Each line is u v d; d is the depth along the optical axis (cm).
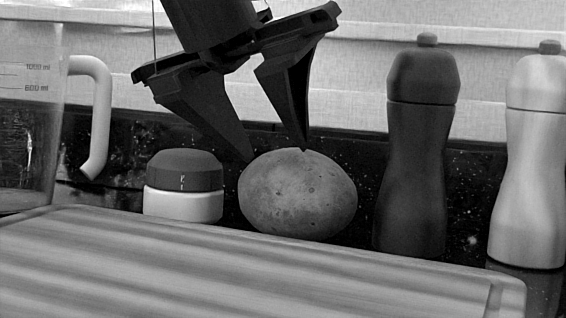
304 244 47.0
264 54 47.7
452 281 41.0
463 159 60.7
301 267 41.9
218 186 57.9
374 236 53.4
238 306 34.9
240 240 46.9
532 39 58.7
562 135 49.6
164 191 56.5
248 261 42.4
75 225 48.1
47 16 70.3
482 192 60.6
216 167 57.7
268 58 47.7
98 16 68.9
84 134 70.2
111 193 67.3
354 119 64.0
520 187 50.8
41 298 34.4
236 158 66.2
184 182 56.0
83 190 67.8
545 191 50.2
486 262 51.8
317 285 38.8
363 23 62.2
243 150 54.0
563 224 50.6
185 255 42.8
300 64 49.9
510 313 36.3
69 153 70.8
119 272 38.9
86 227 47.8
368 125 63.8
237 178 66.4
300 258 43.7
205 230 49.5
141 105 69.5
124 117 69.4
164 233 47.5
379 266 43.1
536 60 49.7
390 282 40.1
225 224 58.2
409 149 51.2
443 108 50.3
